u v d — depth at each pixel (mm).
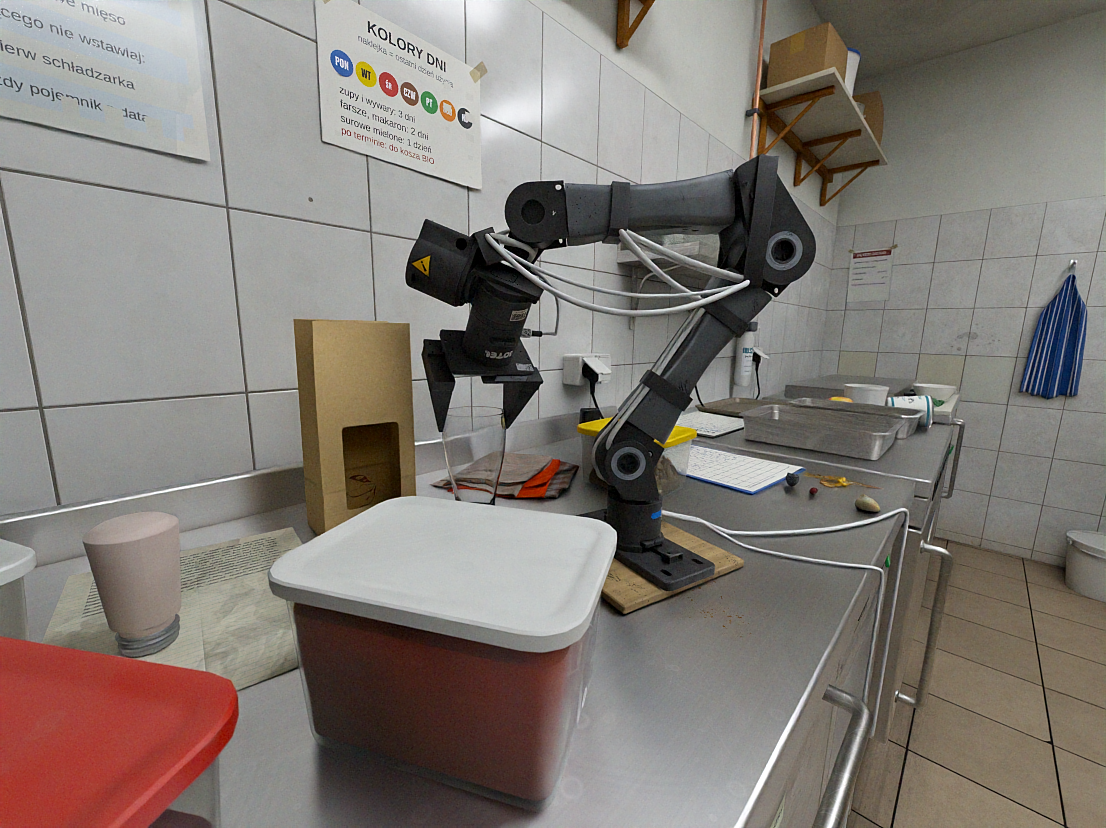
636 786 277
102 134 528
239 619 426
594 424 826
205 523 625
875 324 2792
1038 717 1434
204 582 486
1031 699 1505
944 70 2458
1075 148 2190
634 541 527
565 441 1136
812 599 475
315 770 283
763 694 349
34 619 422
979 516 2580
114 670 192
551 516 360
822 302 2854
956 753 1305
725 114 1624
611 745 304
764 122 1825
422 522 350
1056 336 2287
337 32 691
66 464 545
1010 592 2136
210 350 631
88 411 552
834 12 2136
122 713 173
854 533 636
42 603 447
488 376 551
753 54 1721
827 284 2883
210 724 167
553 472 830
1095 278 2195
